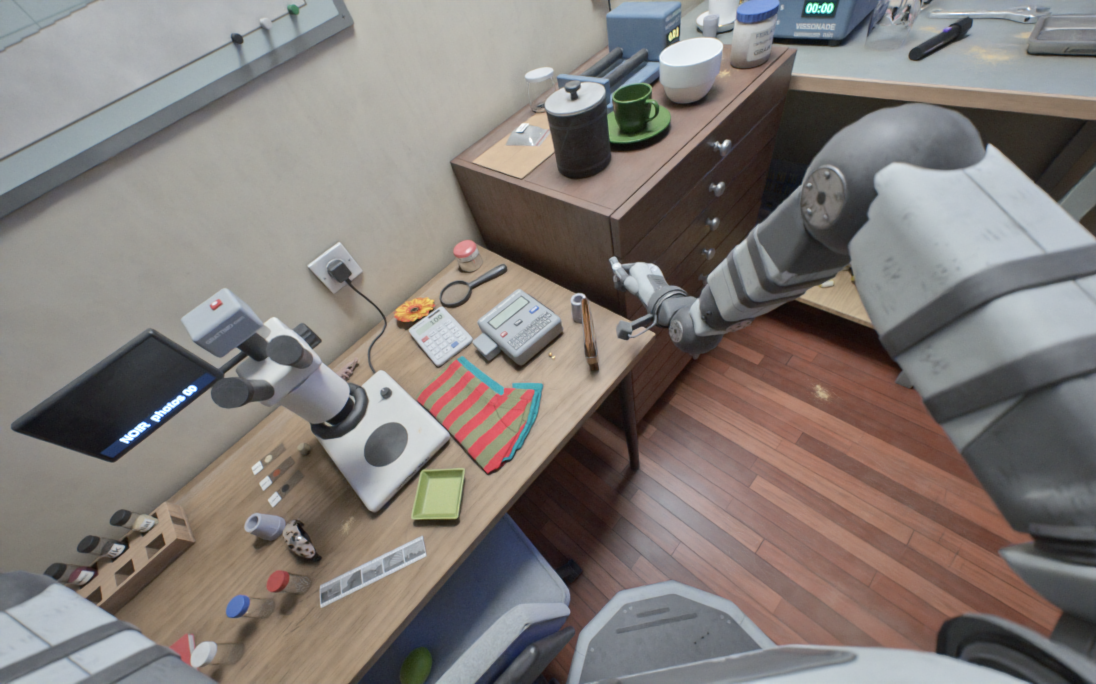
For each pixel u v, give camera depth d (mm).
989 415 197
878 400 1343
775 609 1098
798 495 1240
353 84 746
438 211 998
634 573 1224
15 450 652
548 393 783
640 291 626
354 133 785
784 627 1072
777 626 1077
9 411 626
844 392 1383
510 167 863
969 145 220
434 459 759
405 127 848
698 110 825
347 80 736
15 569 727
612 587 1216
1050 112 714
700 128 787
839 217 253
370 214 881
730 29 1131
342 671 594
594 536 1309
